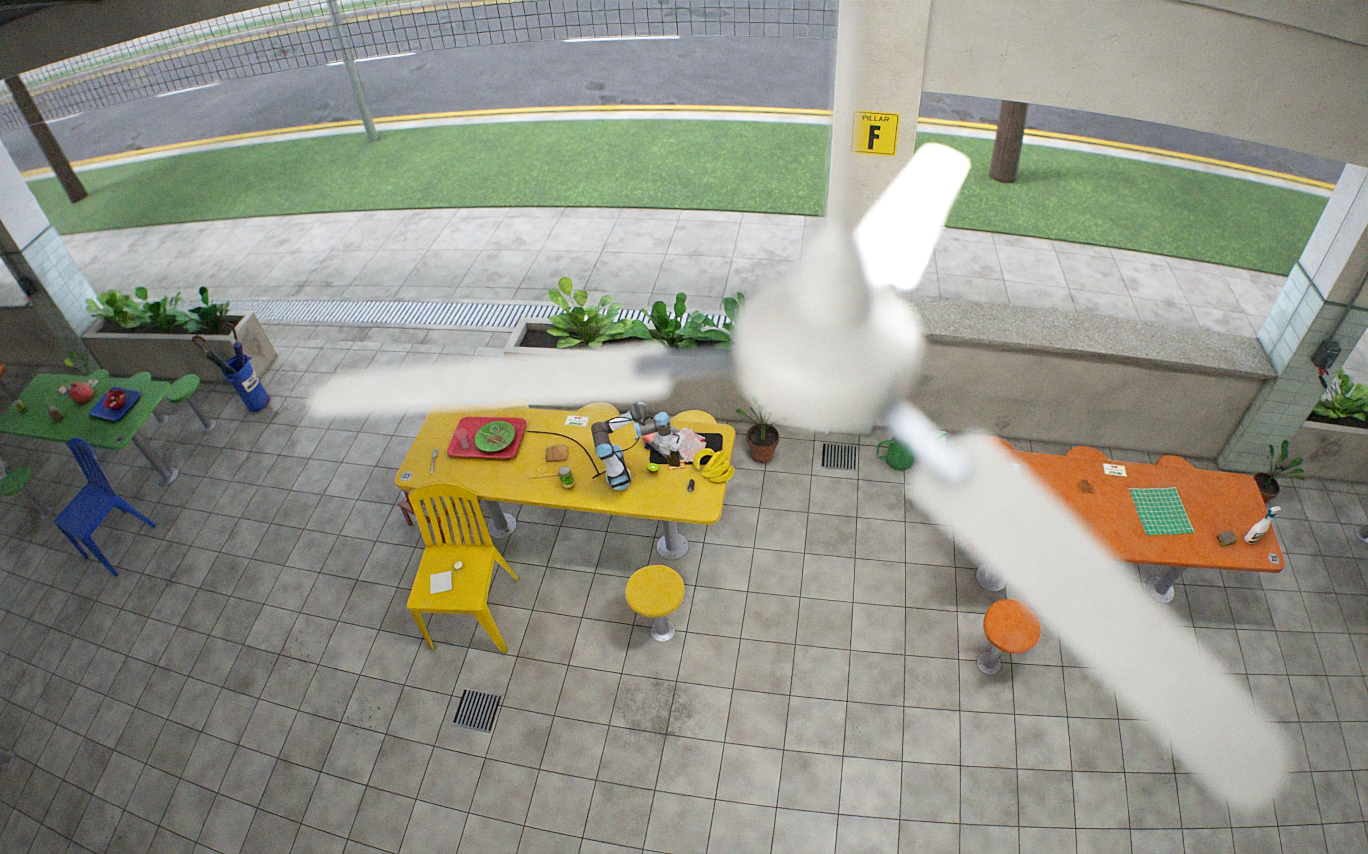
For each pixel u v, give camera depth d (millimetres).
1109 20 2689
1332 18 2291
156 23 3166
